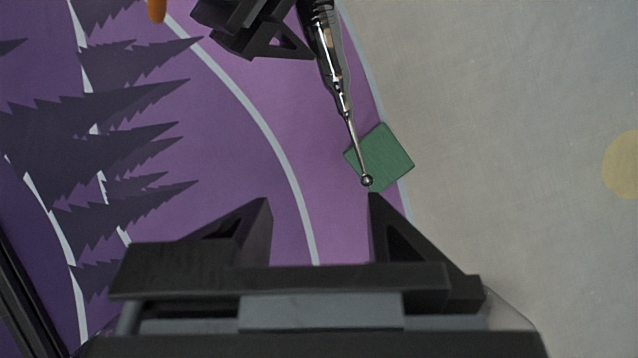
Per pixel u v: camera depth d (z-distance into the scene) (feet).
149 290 0.305
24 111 1.462
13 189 1.502
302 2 0.792
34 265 1.549
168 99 1.482
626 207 1.643
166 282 0.309
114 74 1.459
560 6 1.507
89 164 1.503
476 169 1.585
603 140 1.595
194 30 1.451
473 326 0.287
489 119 1.557
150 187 1.528
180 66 1.467
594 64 1.547
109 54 1.448
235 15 0.604
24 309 1.479
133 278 0.315
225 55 1.470
